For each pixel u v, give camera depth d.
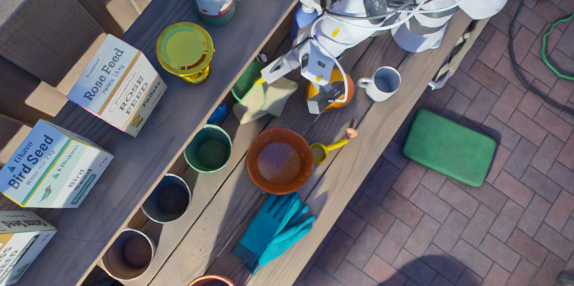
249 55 0.701
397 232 2.028
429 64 1.300
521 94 2.168
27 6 0.508
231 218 1.196
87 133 0.665
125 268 1.111
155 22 0.697
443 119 2.084
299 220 1.209
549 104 2.172
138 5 0.737
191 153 1.148
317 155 1.235
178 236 1.179
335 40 0.803
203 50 0.595
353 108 1.265
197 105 0.684
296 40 0.876
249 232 1.163
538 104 2.167
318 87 0.913
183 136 0.675
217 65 0.695
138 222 1.177
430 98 2.131
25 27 0.542
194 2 0.643
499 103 2.153
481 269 2.032
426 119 2.078
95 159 0.606
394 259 2.012
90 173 0.618
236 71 0.696
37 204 0.529
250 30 0.707
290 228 1.172
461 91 2.147
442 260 2.025
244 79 1.137
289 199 1.177
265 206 1.175
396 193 2.052
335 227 2.011
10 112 0.647
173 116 0.679
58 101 0.739
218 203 1.199
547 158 2.131
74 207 0.637
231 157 1.219
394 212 2.040
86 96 0.524
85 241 0.644
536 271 2.051
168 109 0.680
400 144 2.090
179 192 1.191
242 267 1.180
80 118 0.668
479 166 2.065
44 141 0.513
